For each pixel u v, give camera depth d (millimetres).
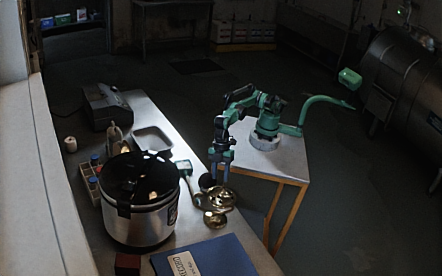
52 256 321
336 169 2780
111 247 1059
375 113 2766
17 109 538
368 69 2738
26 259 316
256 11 4914
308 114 3508
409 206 2418
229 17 4842
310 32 4374
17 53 584
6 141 467
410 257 1997
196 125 3217
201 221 1146
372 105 2774
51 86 3867
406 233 2182
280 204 2444
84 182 1263
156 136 1510
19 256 319
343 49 3884
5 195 383
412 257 1994
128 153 1049
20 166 424
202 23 4766
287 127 1407
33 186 396
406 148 3141
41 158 437
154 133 1527
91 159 1269
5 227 346
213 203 1044
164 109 3432
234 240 1060
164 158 1033
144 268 1003
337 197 2505
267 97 1132
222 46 4753
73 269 311
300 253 2099
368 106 2832
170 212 969
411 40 2341
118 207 905
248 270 973
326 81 4324
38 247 328
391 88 2526
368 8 3603
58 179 406
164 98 3613
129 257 971
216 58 4614
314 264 2025
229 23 4597
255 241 1080
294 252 2107
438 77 2026
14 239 334
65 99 3601
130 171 962
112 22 4253
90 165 1289
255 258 1029
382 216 2335
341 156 2935
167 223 993
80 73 4136
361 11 3758
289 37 5258
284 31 5397
